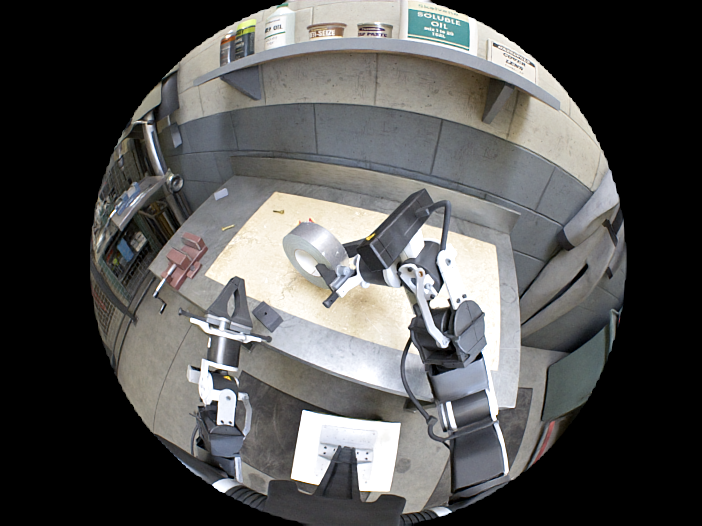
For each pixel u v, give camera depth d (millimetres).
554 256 677
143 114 400
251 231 670
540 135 419
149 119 483
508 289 552
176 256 529
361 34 307
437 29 232
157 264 575
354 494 174
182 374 1083
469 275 581
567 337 1034
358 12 306
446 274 235
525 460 648
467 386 224
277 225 687
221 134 779
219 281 548
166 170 764
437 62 397
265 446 888
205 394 234
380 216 721
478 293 545
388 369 429
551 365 1067
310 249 381
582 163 377
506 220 660
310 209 737
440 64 399
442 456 869
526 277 840
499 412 999
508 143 496
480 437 182
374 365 435
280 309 508
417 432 991
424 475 793
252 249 623
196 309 1362
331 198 778
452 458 171
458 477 128
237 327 327
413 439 963
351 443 616
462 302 233
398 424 671
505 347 446
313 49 312
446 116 518
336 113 616
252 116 684
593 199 390
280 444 912
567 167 431
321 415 690
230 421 236
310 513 75
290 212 728
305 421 670
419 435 977
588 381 536
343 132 664
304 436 631
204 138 814
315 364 432
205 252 610
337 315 505
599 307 714
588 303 750
